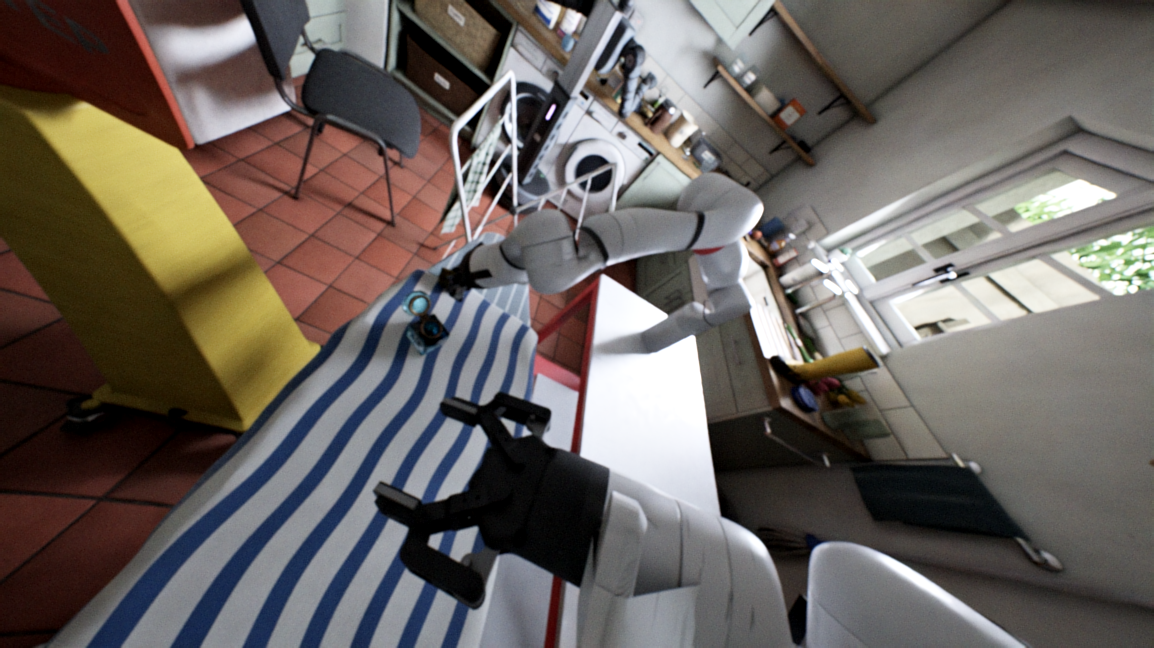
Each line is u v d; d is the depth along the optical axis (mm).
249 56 1399
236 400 877
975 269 1581
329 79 1384
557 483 213
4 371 940
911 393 1431
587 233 390
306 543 414
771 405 1273
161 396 885
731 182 478
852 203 2054
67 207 447
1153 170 1394
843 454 1437
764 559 195
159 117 380
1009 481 1181
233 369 801
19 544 843
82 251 504
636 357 966
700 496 830
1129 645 994
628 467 750
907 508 1244
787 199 2501
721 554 192
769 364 1370
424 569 195
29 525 856
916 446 1347
